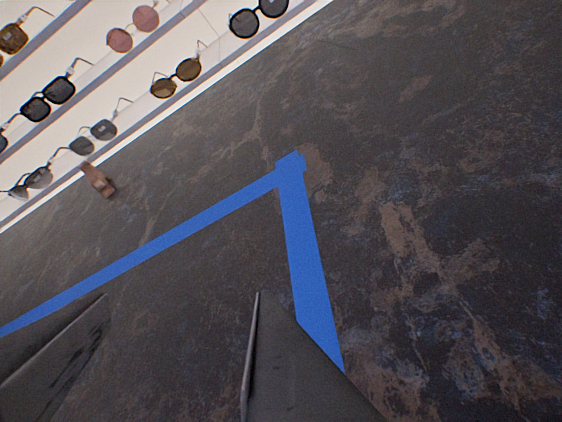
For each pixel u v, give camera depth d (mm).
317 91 500
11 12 888
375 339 260
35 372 95
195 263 421
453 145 323
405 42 457
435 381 225
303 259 338
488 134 311
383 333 259
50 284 591
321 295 305
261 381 85
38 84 995
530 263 235
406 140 357
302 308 307
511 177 277
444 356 230
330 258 323
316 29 621
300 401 77
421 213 300
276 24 815
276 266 351
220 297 367
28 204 1028
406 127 368
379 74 446
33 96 941
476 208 277
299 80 546
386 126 385
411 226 298
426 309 253
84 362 119
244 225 414
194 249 438
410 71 417
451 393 217
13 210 1047
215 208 465
